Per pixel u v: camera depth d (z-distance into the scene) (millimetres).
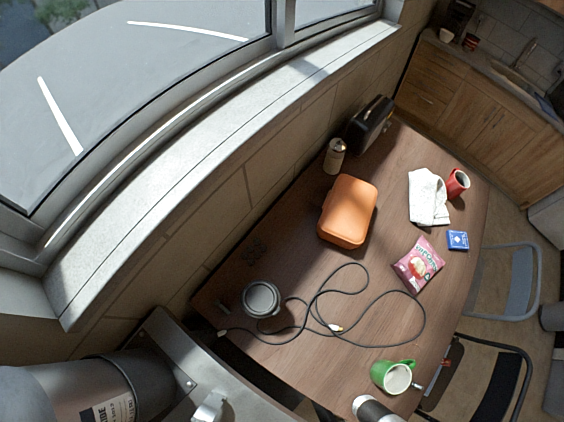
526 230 1437
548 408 677
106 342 351
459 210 704
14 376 102
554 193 1194
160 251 376
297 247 649
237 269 618
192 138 361
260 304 466
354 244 587
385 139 852
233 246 680
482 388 896
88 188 296
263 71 449
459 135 1618
